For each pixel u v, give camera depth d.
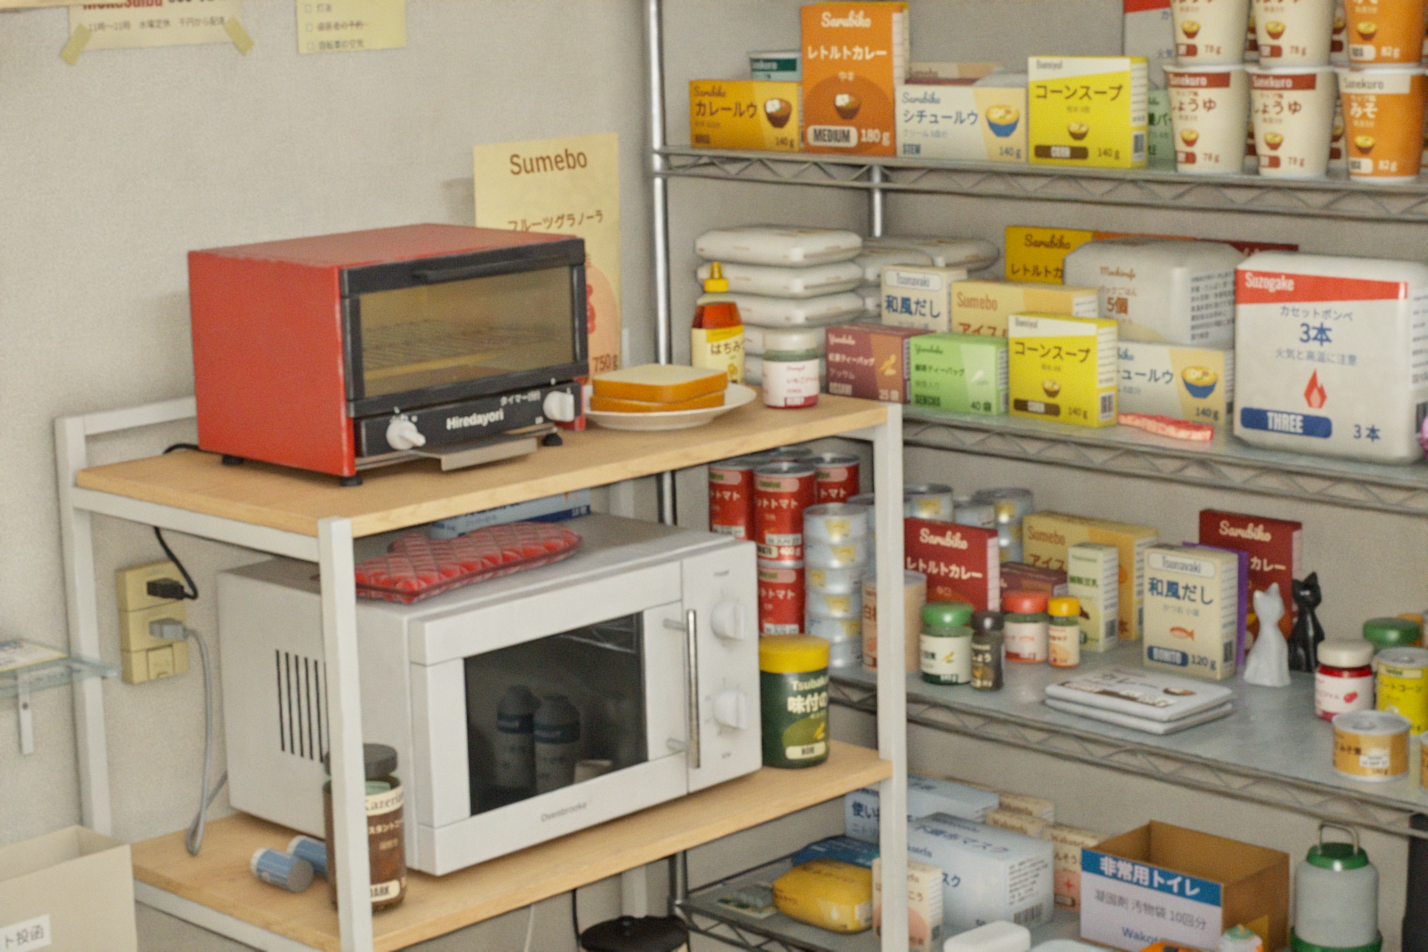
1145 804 3.500
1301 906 3.133
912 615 3.207
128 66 2.829
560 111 3.255
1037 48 3.440
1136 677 3.084
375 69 3.054
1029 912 3.350
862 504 3.314
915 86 3.053
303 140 2.996
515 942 3.354
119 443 2.872
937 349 3.097
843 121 3.140
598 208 3.152
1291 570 3.207
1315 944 3.120
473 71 3.154
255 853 2.754
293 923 2.641
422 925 2.632
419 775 2.713
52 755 2.857
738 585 2.976
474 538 2.902
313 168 3.009
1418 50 2.636
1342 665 2.965
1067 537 3.405
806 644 3.083
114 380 2.859
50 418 2.810
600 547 2.972
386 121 3.073
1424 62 2.719
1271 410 2.797
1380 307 2.688
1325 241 3.193
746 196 3.494
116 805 2.920
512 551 2.847
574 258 2.793
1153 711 2.960
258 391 2.710
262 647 2.867
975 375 3.067
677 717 2.932
